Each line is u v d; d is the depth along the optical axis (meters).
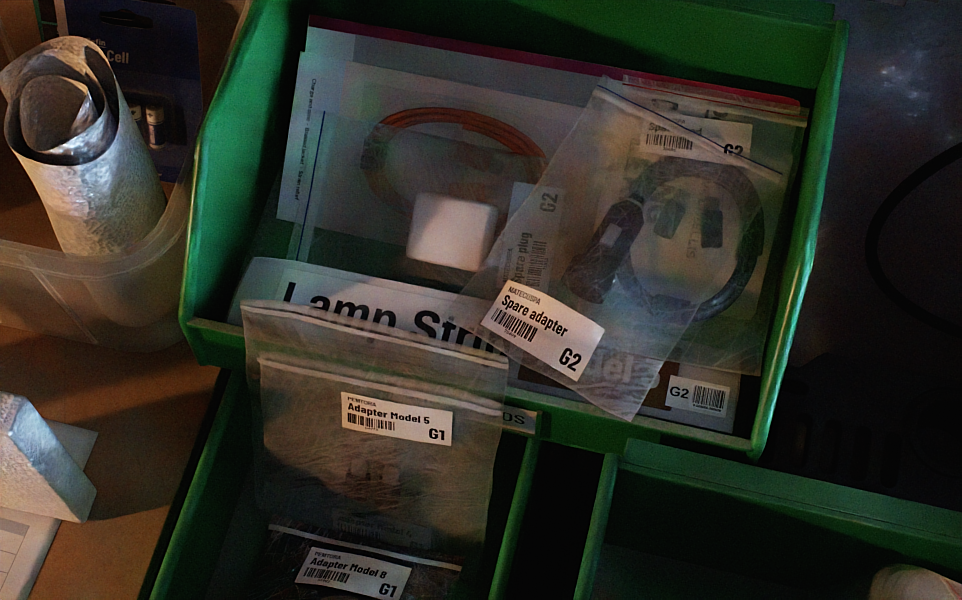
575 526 0.783
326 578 0.714
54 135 0.721
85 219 0.706
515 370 0.689
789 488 0.651
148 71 0.815
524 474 0.706
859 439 1.324
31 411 0.663
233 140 0.699
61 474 0.715
